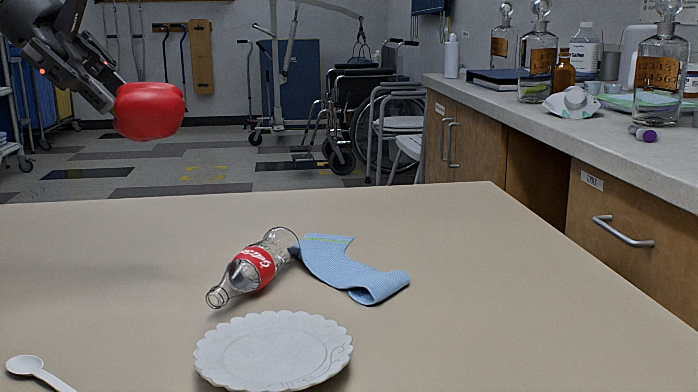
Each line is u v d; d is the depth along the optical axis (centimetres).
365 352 62.0
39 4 70.9
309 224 99.8
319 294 74.9
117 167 480.5
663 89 114.8
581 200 113.7
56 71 72.6
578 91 128.6
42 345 64.2
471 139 177.8
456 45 205.9
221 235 95.4
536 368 58.9
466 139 182.6
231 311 70.9
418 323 67.6
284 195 116.0
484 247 89.1
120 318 69.7
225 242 92.4
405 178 437.7
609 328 66.1
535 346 62.7
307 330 63.1
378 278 74.5
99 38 619.1
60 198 400.6
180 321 68.8
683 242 85.1
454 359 60.6
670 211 87.7
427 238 93.0
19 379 58.2
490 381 56.9
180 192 410.5
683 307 85.7
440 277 79.3
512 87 173.8
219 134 607.5
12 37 71.6
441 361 60.2
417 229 96.9
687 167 88.0
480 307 71.1
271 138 584.6
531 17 281.6
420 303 72.3
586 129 116.9
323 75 653.6
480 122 169.1
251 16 629.4
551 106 132.1
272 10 545.7
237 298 74.2
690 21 172.8
